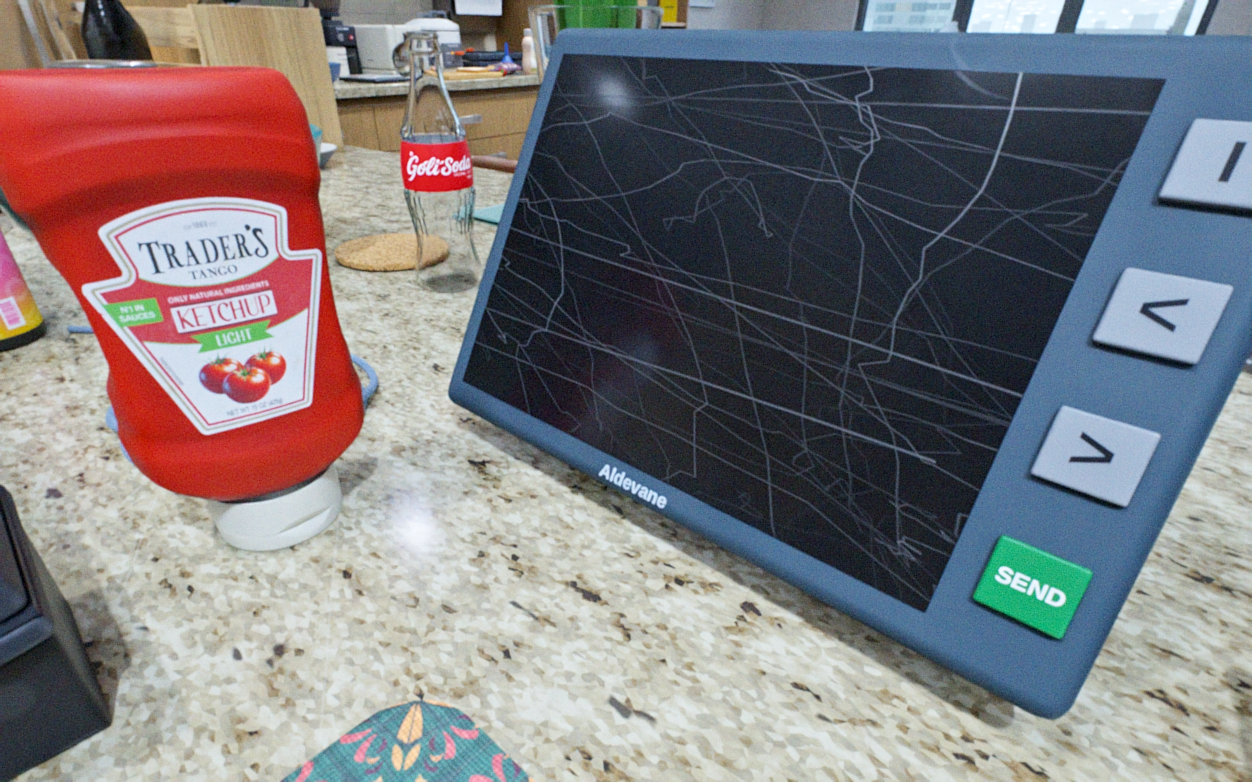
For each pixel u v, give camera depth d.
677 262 0.247
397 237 0.619
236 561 0.252
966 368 0.188
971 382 0.187
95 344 0.421
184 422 0.218
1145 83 0.168
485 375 0.303
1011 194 0.184
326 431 0.247
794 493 0.215
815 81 0.220
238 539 0.254
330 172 0.927
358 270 0.555
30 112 0.165
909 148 0.201
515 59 3.200
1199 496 0.294
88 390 0.368
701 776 0.181
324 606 0.233
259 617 0.228
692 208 0.245
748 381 0.227
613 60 0.271
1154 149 0.167
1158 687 0.207
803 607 0.235
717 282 0.236
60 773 0.180
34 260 0.569
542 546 0.261
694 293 0.242
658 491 0.246
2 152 0.168
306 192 0.212
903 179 0.201
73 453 0.314
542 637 0.222
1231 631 0.227
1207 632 0.227
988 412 0.184
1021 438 0.179
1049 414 0.176
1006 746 0.190
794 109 0.224
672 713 0.198
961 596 0.185
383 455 0.315
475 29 3.231
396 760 0.182
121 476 0.298
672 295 0.247
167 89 0.178
